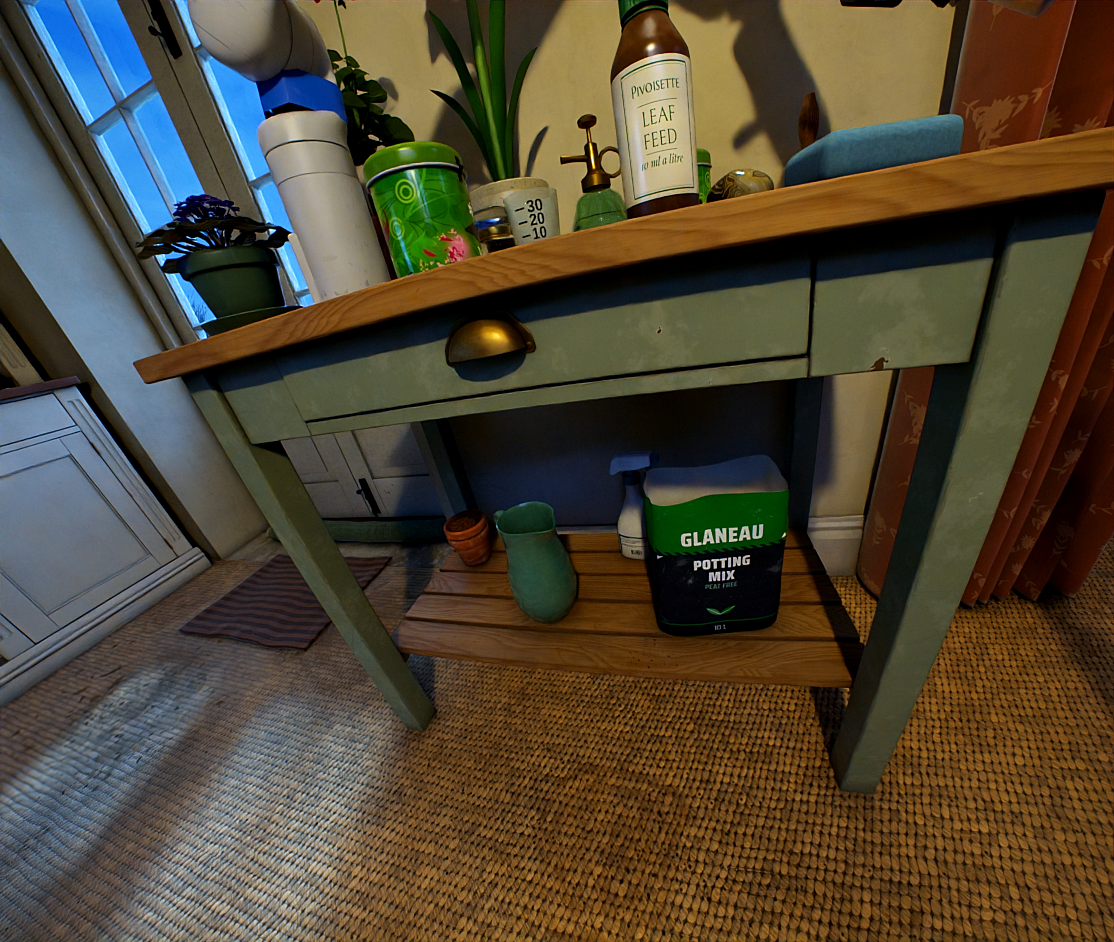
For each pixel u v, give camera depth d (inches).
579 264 9.86
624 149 10.85
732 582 20.84
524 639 25.59
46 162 42.54
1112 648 23.62
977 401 9.98
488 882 19.72
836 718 23.96
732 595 21.31
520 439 36.42
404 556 52.00
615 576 29.67
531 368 12.74
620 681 29.76
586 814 21.95
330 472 61.86
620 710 27.59
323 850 22.17
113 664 41.27
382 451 56.80
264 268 16.22
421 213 13.41
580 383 12.79
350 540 57.53
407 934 18.23
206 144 40.37
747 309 10.46
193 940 18.97
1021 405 9.75
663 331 11.27
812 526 33.33
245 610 46.37
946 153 8.63
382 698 31.88
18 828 25.71
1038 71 14.66
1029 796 18.28
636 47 9.37
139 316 51.52
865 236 9.13
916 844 17.75
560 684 30.48
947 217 8.55
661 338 11.38
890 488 27.76
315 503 65.78
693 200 11.10
